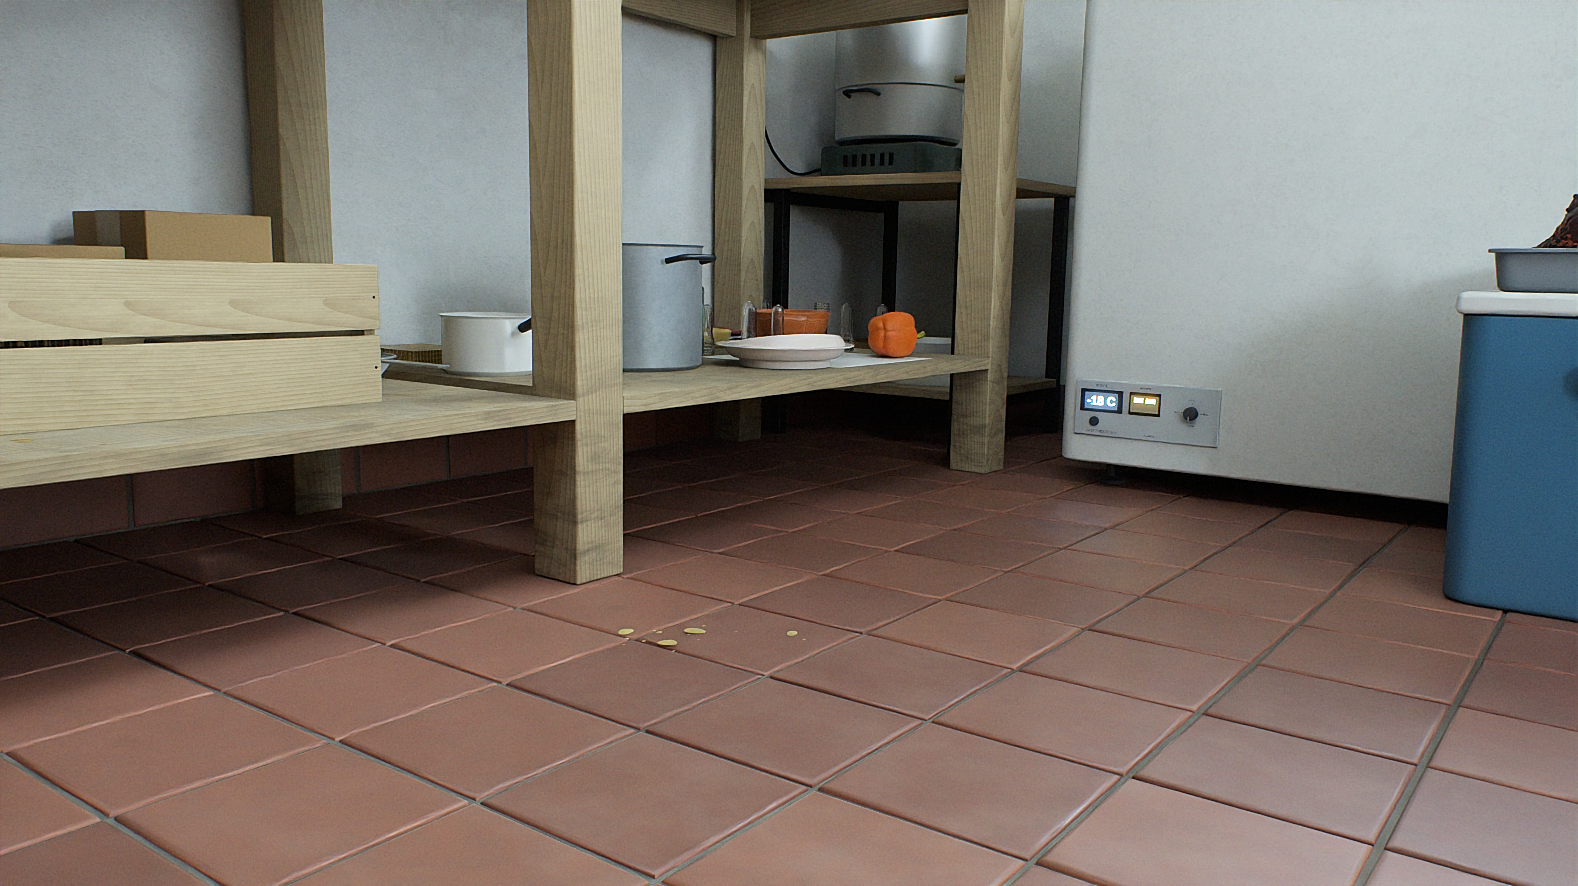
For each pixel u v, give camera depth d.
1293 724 0.917
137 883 0.655
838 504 1.736
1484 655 1.106
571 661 1.029
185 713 0.897
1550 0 1.486
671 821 0.737
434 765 0.812
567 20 1.188
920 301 2.796
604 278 1.254
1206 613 1.213
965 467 2.039
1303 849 0.717
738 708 0.926
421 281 1.803
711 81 2.286
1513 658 1.089
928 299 2.783
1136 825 0.743
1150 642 1.119
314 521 1.557
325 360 1.143
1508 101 1.523
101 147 1.425
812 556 1.420
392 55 1.726
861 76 2.348
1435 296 1.594
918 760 0.835
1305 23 1.654
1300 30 1.658
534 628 1.120
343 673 0.989
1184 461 1.818
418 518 1.589
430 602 1.199
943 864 0.690
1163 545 1.514
